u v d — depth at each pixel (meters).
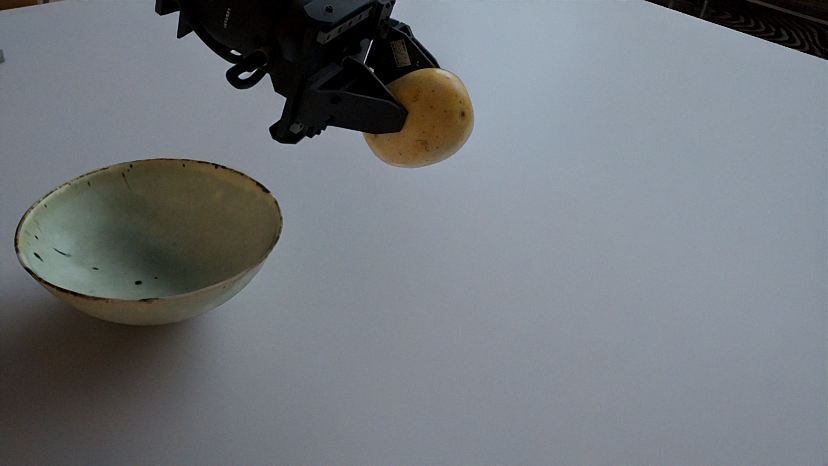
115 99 0.777
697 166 0.762
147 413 0.446
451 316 0.541
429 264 0.590
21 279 0.535
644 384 0.501
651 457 0.451
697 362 0.523
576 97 0.879
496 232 0.634
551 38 1.037
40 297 0.521
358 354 0.501
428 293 0.560
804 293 0.599
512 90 0.880
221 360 0.487
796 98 0.932
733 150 0.799
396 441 0.445
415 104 0.476
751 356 0.532
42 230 0.506
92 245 0.532
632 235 0.648
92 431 0.432
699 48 1.053
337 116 0.465
